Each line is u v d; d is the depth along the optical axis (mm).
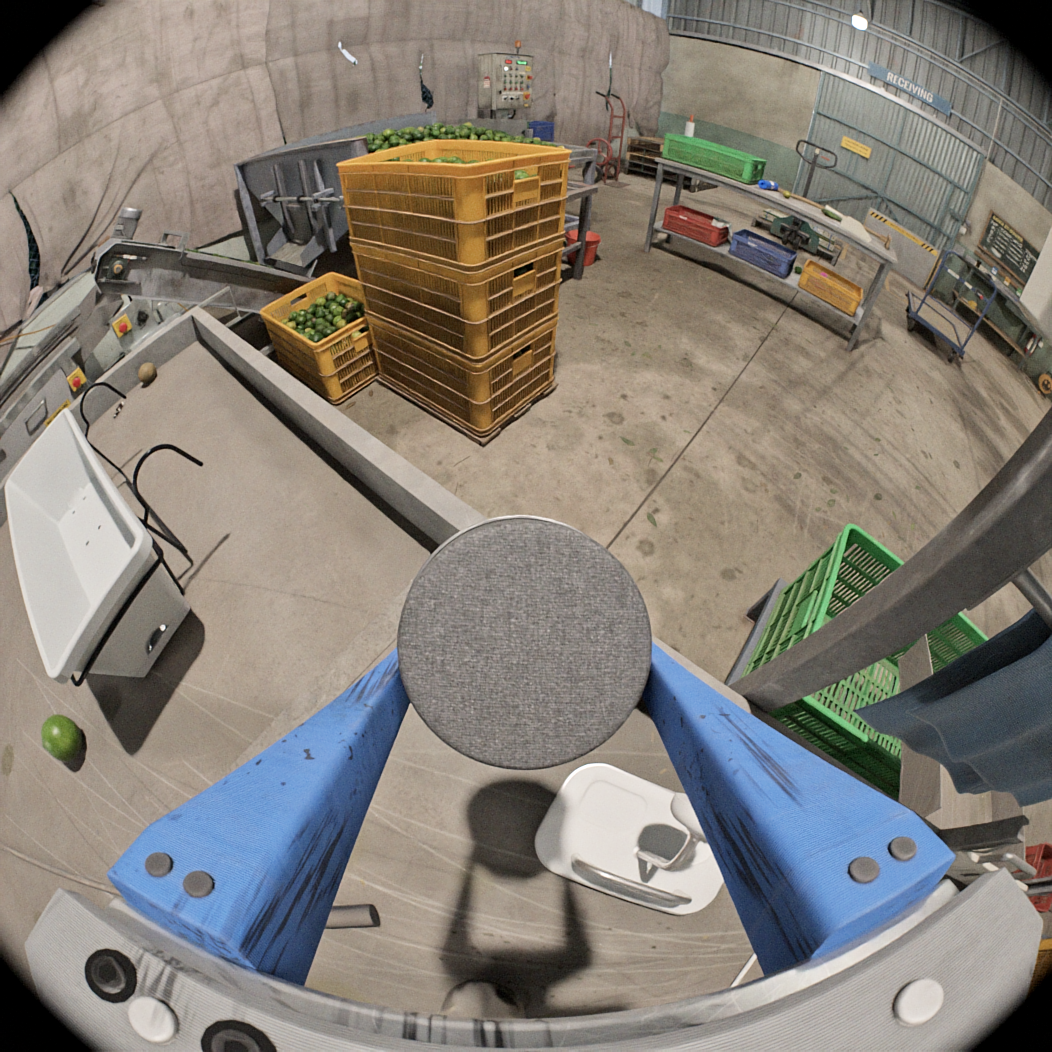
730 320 2135
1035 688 106
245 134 1605
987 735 140
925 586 143
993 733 136
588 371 1764
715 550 1303
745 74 3242
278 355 1749
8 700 268
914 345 2441
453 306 1110
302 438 552
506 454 1488
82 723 297
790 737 293
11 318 933
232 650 385
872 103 2352
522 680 100
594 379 1735
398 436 1527
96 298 1208
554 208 1027
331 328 1568
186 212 1706
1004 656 136
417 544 466
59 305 1282
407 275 1127
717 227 2181
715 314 2156
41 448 367
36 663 318
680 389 1731
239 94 1315
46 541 346
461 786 334
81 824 221
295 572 441
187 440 555
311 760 59
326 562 449
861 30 1448
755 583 1241
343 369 1534
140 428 578
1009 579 104
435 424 1563
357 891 268
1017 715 118
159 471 520
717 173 1886
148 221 1504
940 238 3124
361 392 1667
